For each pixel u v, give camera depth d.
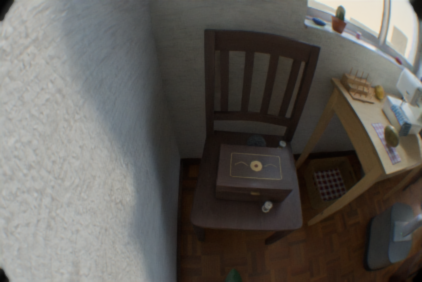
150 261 0.474
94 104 0.270
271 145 0.818
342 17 0.475
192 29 0.582
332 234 0.929
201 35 0.604
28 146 0.120
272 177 0.589
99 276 0.207
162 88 0.771
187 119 0.958
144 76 0.531
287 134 0.799
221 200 0.668
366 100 0.596
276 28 0.571
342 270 0.748
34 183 0.126
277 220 0.611
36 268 0.079
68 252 0.156
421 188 0.925
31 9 0.060
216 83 0.786
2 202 0.063
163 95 0.792
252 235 0.988
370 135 0.485
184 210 1.092
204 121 0.974
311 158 1.296
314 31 0.556
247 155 0.644
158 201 0.657
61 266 0.129
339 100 0.696
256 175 0.596
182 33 0.592
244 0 0.488
